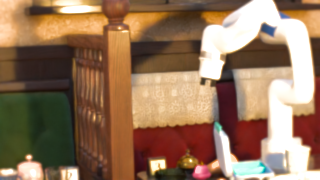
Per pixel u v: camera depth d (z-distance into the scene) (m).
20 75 2.647
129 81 2.066
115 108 2.060
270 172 1.991
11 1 2.616
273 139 2.245
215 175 2.204
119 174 2.083
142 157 2.710
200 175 2.126
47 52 2.660
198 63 2.877
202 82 2.089
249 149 2.828
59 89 2.623
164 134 2.720
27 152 2.553
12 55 2.617
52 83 2.609
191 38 2.867
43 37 2.669
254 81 2.888
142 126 2.693
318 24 3.057
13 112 2.541
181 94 2.748
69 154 2.609
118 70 2.052
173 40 2.843
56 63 2.688
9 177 1.927
